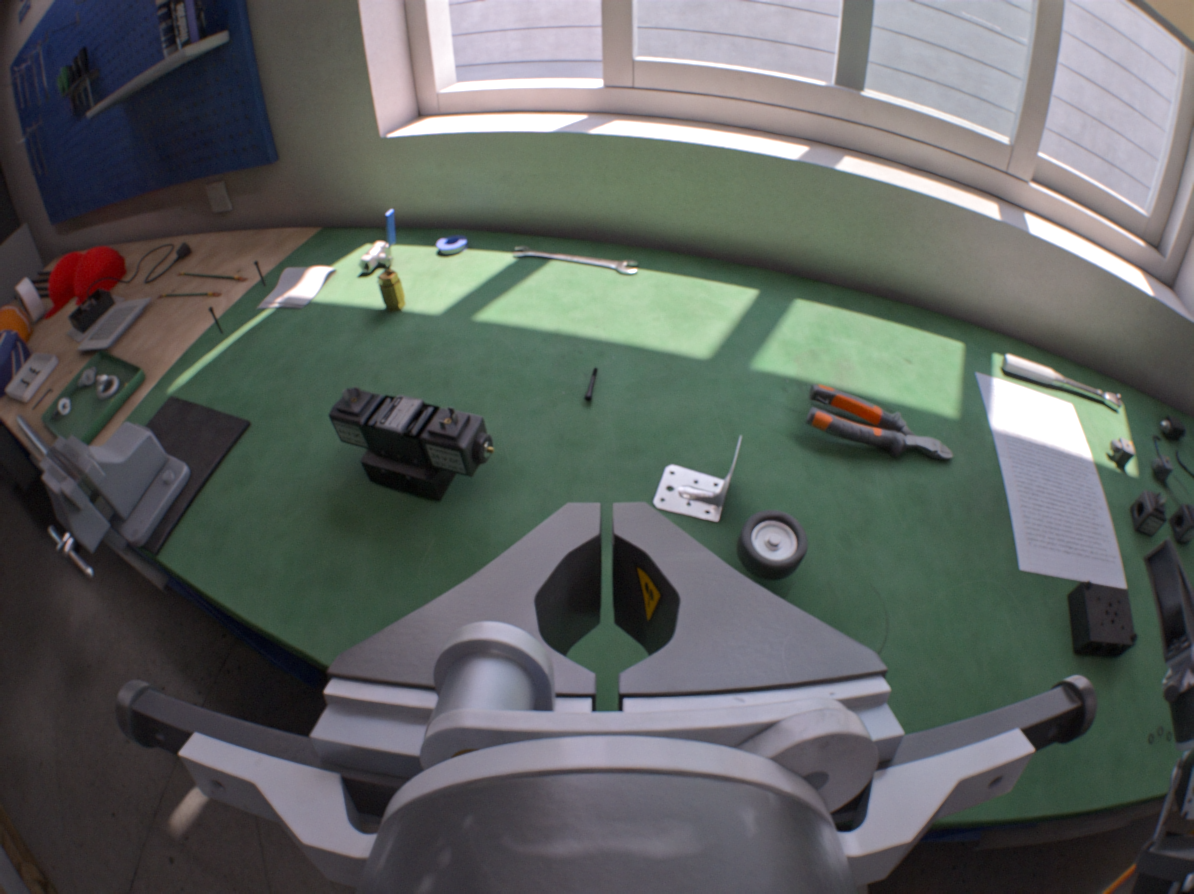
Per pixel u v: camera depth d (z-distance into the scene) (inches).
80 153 37.34
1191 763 5.09
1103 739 11.90
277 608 17.71
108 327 32.04
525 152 31.58
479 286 31.23
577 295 30.18
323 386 25.86
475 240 35.36
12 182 45.63
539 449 22.70
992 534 18.97
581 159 31.02
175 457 22.46
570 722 2.04
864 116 27.19
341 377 26.25
